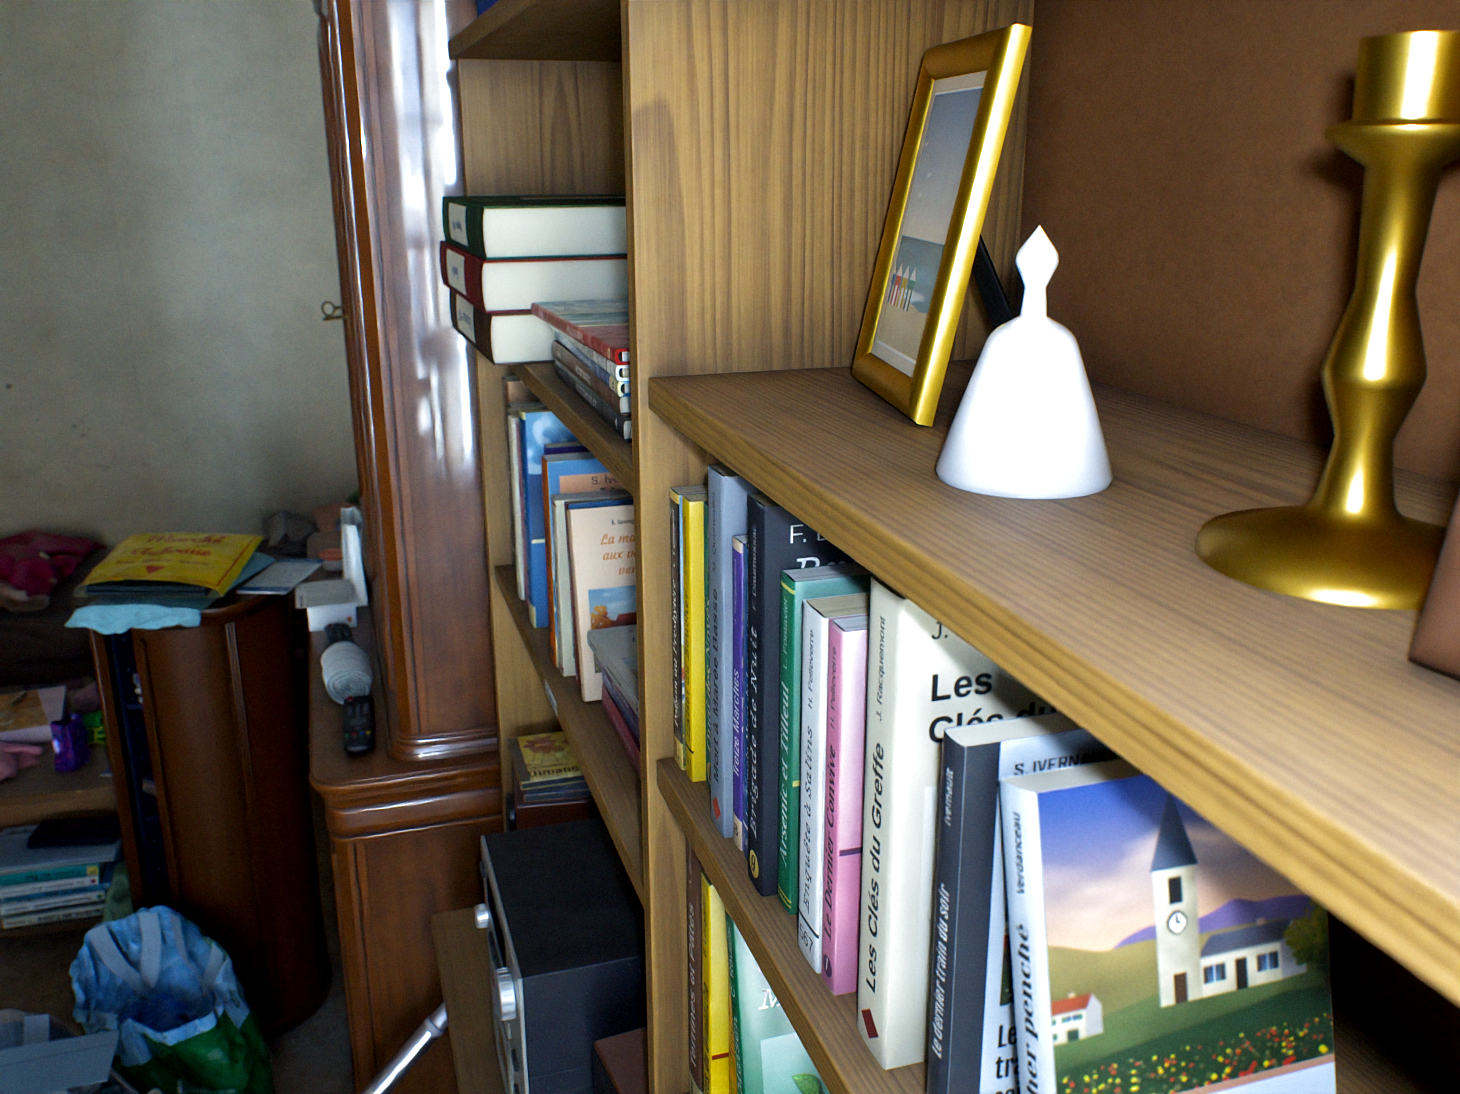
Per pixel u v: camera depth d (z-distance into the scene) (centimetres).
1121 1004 41.0
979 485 48.5
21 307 431.7
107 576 238.4
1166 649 33.3
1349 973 57.8
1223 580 38.7
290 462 472.7
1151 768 30.3
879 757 50.9
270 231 448.6
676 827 83.3
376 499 187.3
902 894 51.4
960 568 39.9
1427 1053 53.9
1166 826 41.3
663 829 83.0
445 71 168.4
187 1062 230.1
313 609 243.6
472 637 191.6
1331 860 24.9
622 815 98.6
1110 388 70.1
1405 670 31.9
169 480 461.6
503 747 166.0
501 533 157.9
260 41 431.2
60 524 454.6
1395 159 35.8
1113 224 69.6
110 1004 249.9
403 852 194.1
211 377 456.2
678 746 80.0
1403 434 52.1
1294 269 57.1
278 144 441.7
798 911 64.8
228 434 463.3
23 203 423.3
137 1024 232.0
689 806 75.5
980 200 57.6
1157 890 41.2
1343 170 53.8
